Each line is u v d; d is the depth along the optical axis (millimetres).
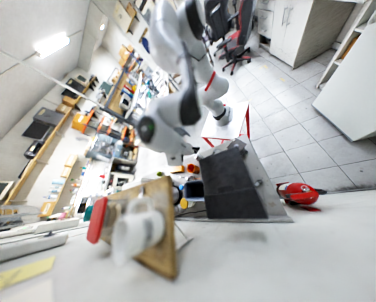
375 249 166
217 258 225
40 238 386
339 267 148
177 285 166
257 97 1478
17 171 1810
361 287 114
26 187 1839
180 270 202
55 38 1935
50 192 2075
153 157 2981
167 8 240
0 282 202
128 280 189
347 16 838
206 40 2765
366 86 573
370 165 709
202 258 233
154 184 297
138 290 164
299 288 129
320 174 868
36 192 1920
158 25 235
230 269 186
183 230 462
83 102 3267
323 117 958
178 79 3588
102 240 441
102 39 4586
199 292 148
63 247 395
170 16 241
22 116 2054
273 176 1090
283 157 1081
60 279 205
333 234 237
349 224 268
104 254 306
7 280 208
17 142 1915
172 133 256
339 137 853
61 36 2064
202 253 254
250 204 260
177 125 270
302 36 958
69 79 2936
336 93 747
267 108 1340
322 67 1068
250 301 125
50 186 2103
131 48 4833
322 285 127
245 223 434
